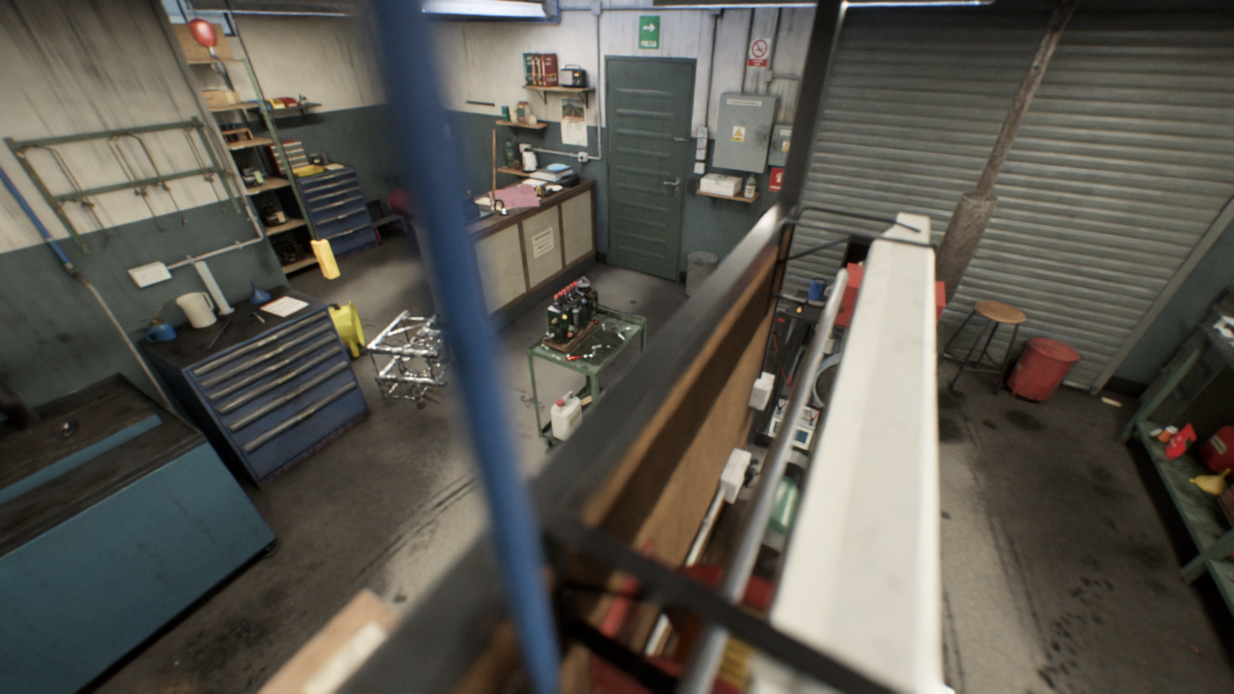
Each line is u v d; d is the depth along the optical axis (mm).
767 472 619
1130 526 2500
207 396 2278
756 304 969
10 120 1821
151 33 2085
